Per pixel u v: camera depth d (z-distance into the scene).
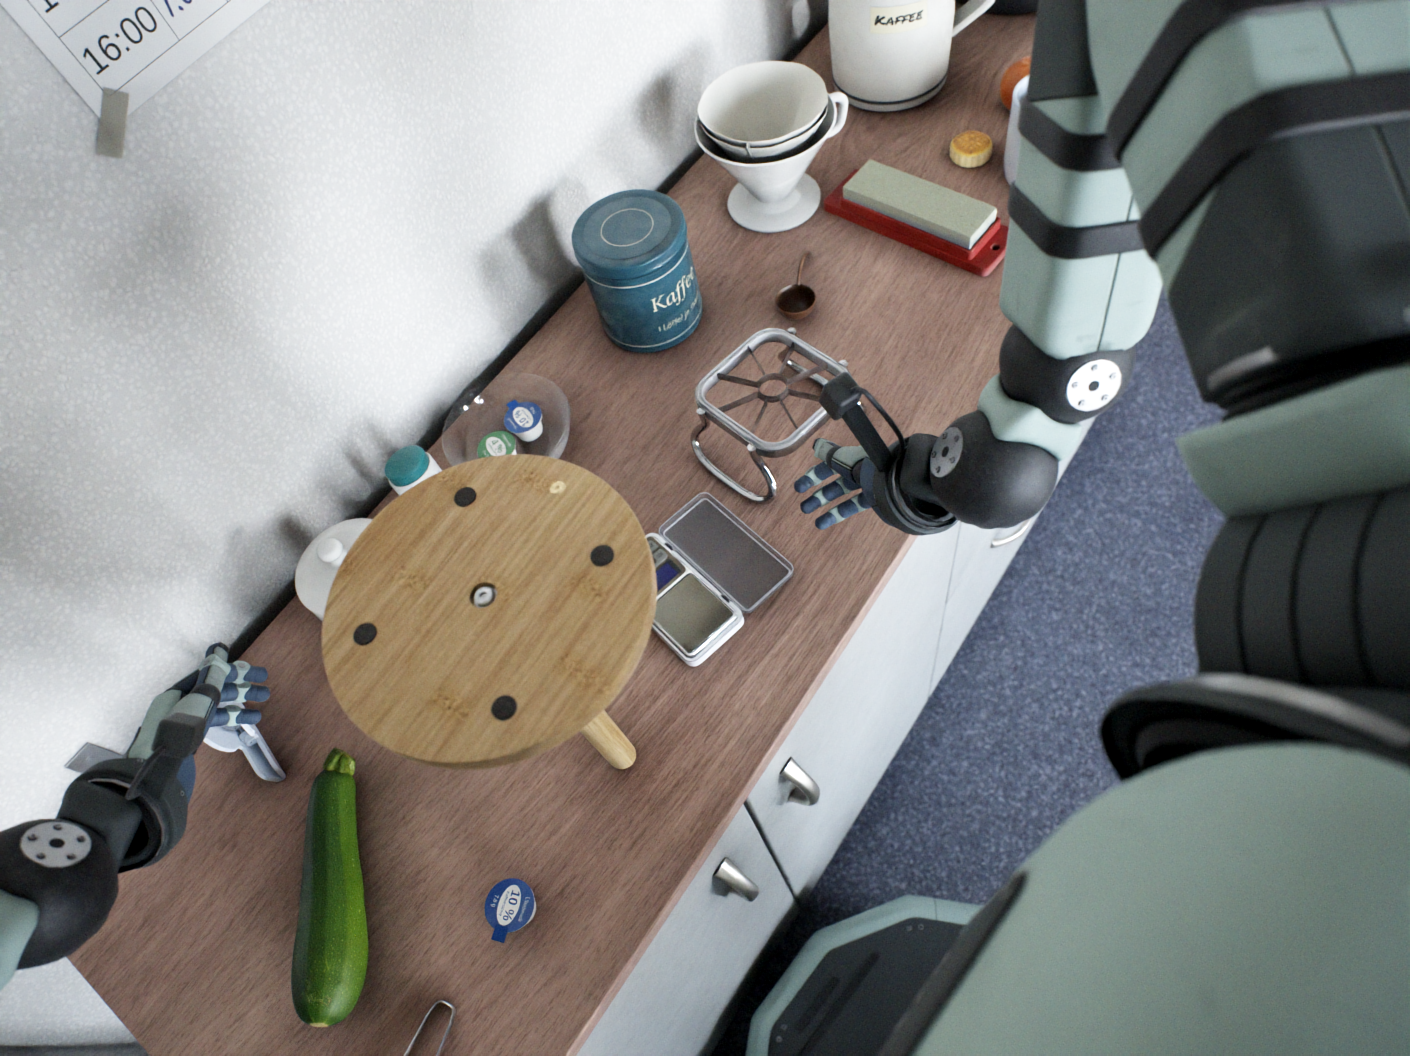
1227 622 0.278
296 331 0.725
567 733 0.409
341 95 0.663
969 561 1.163
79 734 0.725
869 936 1.186
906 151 0.989
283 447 0.766
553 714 0.408
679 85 0.980
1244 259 0.268
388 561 0.464
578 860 0.669
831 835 1.268
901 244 0.922
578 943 0.641
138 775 0.447
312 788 0.696
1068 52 0.360
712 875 0.753
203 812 0.735
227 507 0.746
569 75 0.841
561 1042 0.611
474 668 0.426
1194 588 1.597
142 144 0.567
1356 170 0.252
